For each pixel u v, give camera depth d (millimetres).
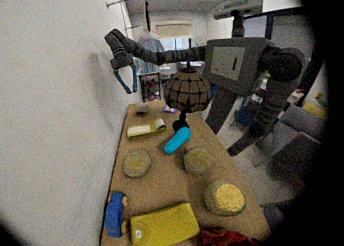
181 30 2245
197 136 341
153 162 289
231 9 170
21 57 65
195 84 221
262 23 1193
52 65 125
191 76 234
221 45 295
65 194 91
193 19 2013
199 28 2153
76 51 196
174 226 96
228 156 218
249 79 211
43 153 87
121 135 440
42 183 65
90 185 160
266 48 124
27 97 78
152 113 560
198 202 139
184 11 1902
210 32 2033
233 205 74
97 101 294
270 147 490
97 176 199
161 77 2784
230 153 366
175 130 398
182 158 276
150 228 101
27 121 74
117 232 88
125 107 653
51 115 119
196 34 2284
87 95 241
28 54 75
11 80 54
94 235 80
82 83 222
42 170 74
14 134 52
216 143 281
